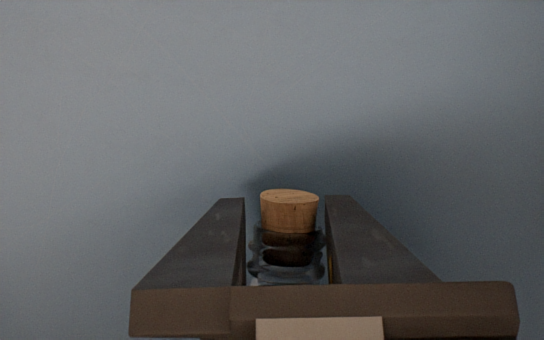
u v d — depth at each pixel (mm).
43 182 349
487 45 342
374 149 346
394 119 345
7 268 353
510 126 344
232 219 304
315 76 344
